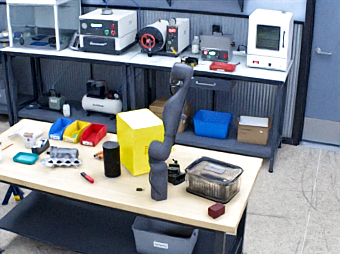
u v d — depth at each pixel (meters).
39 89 5.606
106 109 4.997
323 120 4.779
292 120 4.770
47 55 4.704
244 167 2.940
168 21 4.386
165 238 2.907
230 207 2.555
